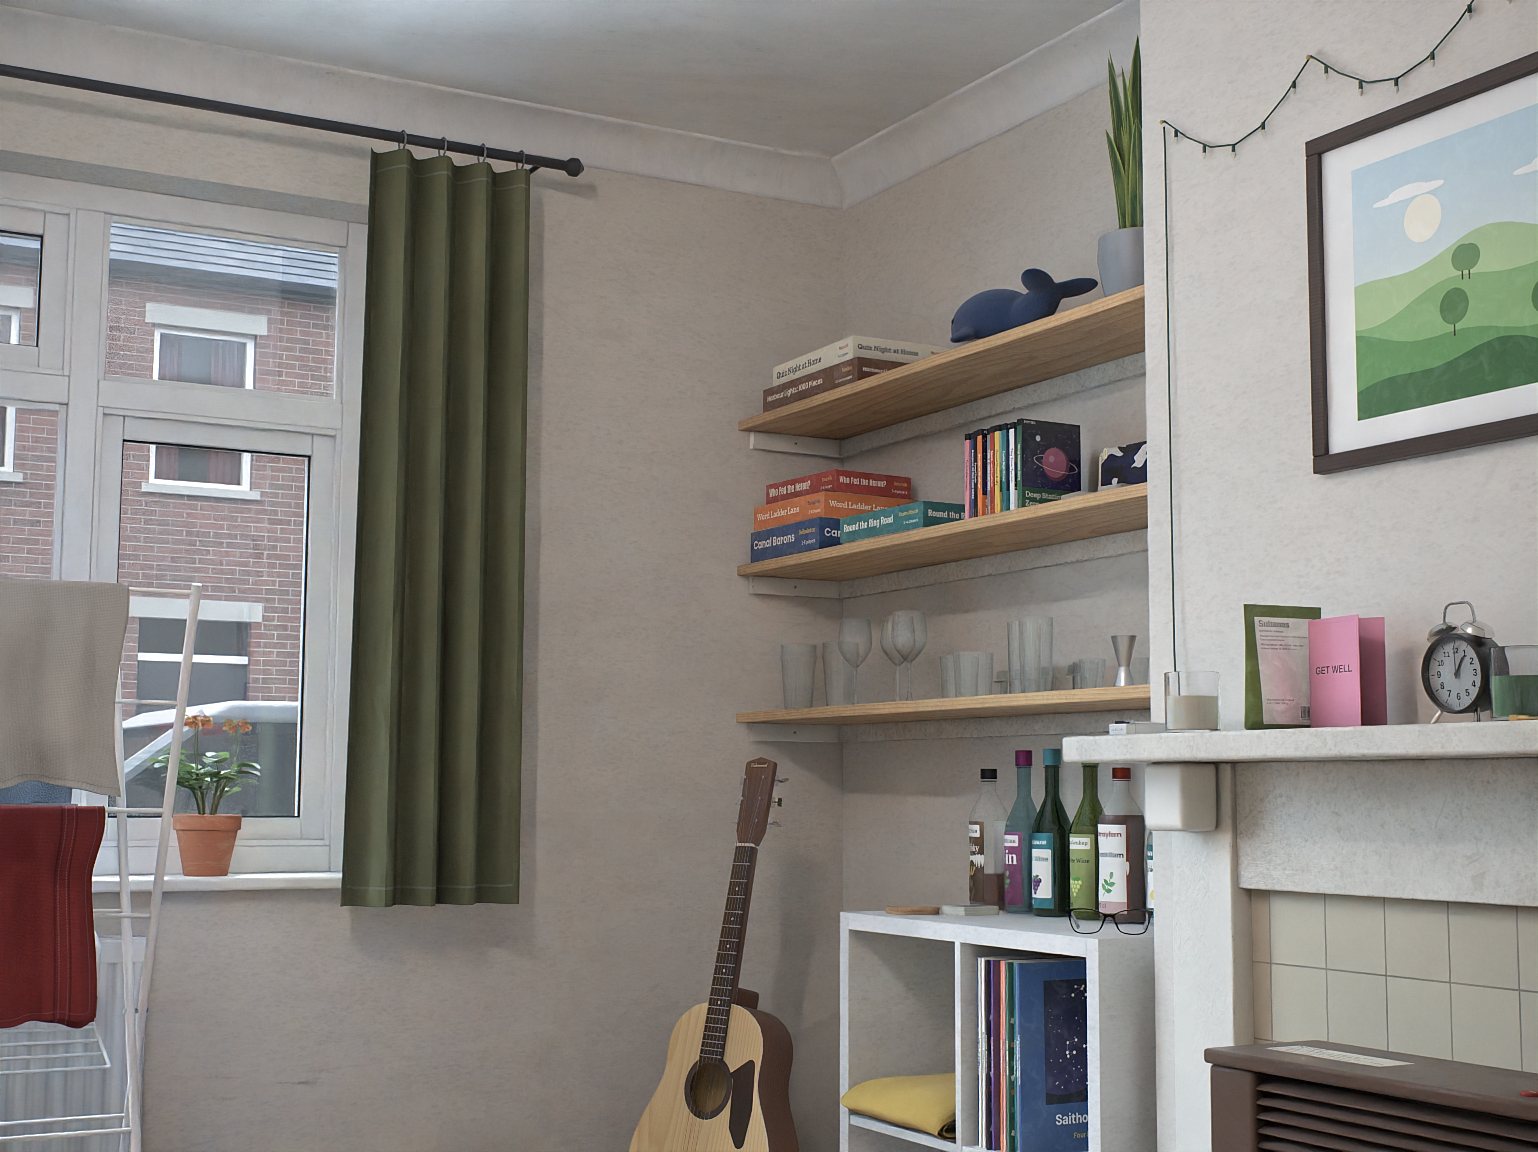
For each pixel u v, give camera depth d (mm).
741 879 3992
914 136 4367
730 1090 3856
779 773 4477
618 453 4354
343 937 3962
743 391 4521
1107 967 3076
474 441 3993
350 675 3861
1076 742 2946
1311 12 2870
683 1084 3938
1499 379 2518
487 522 4052
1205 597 2998
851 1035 3696
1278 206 2907
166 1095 3770
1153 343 3137
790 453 4567
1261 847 2807
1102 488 3395
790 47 3908
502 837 3964
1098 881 3531
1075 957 3431
